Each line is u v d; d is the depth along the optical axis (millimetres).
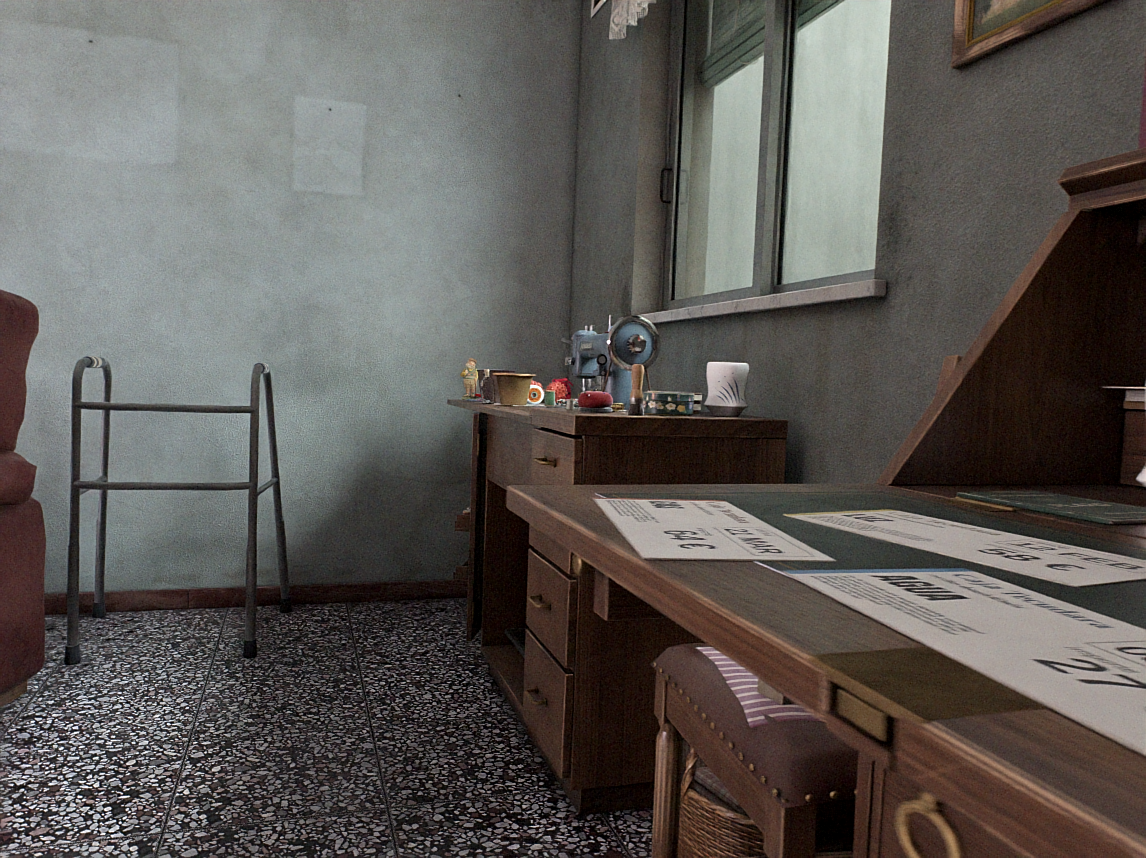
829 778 880
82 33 2771
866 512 612
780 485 768
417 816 1652
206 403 2964
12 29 2713
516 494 673
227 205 2936
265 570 3063
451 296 3185
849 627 324
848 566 431
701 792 1534
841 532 530
